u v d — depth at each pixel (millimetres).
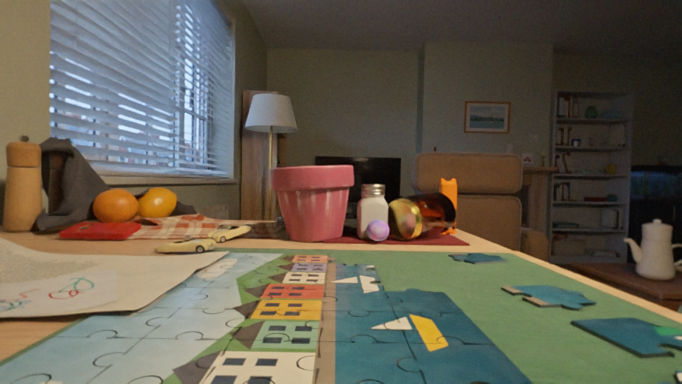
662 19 3173
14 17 891
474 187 1834
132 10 1480
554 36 3577
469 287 334
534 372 185
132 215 674
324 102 4060
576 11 3058
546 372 185
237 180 2824
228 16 2647
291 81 4052
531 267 421
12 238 574
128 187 1397
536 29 3425
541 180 3691
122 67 1419
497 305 286
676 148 4086
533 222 3703
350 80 4054
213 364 182
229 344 204
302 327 229
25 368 174
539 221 3703
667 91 4067
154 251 484
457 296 307
